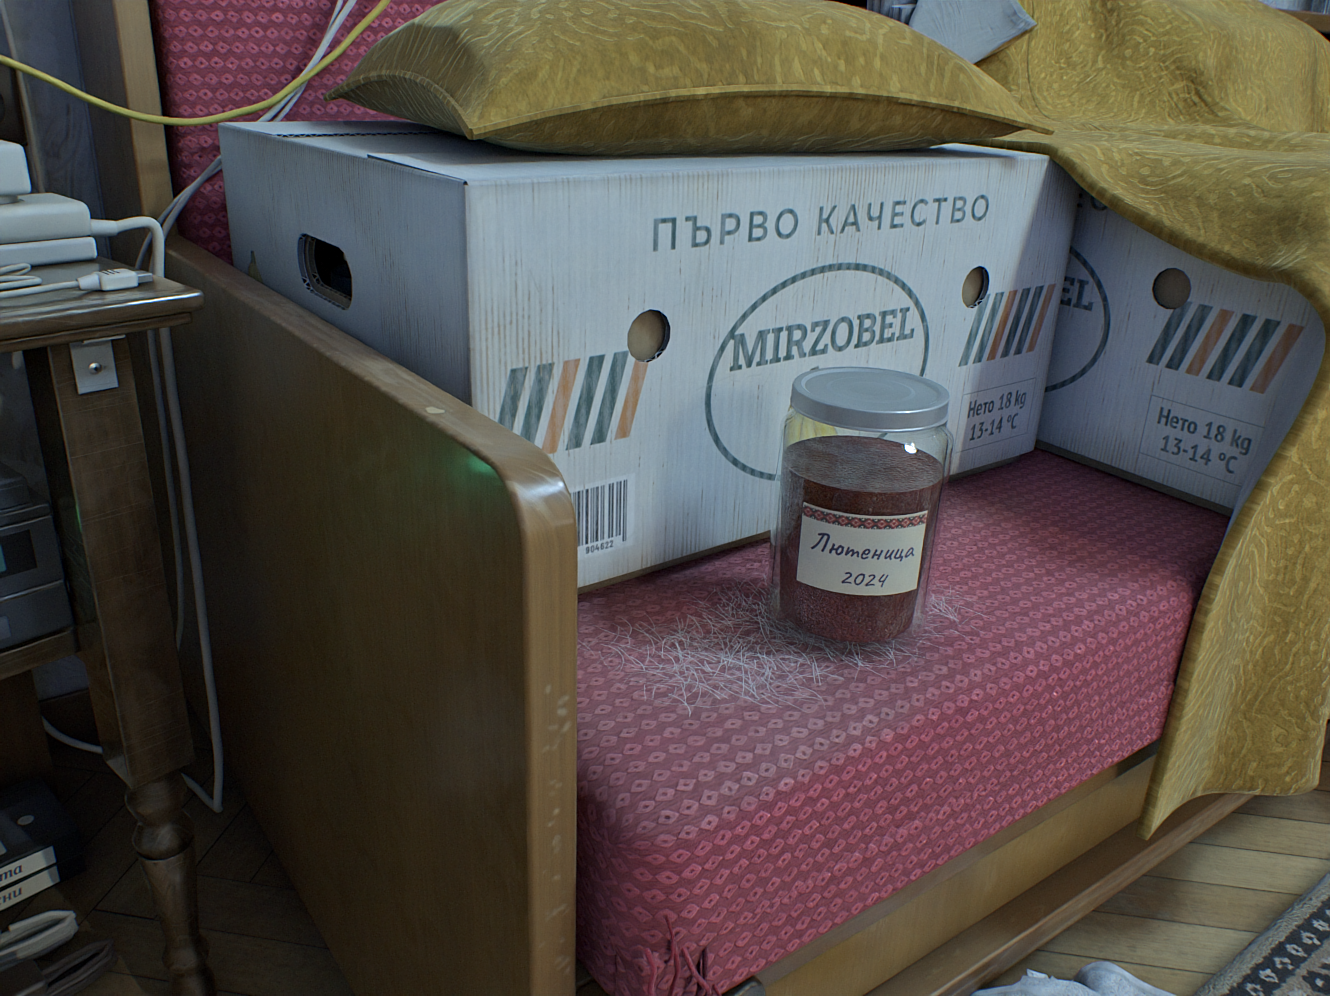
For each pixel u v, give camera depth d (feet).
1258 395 2.393
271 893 3.032
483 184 1.639
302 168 2.150
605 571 2.046
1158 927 3.022
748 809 1.596
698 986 1.626
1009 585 2.211
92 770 3.507
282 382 2.026
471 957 1.803
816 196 2.059
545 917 1.569
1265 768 2.638
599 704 1.770
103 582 2.095
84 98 2.496
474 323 1.708
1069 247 2.619
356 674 2.014
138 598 2.159
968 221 2.354
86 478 2.014
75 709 3.610
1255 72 3.821
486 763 1.569
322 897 2.638
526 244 1.715
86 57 2.916
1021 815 2.130
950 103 2.201
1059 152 2.437
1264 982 2.816
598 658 1.898
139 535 2.123
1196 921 3.048
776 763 1.654
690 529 2.148
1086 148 2.492
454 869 1.782
